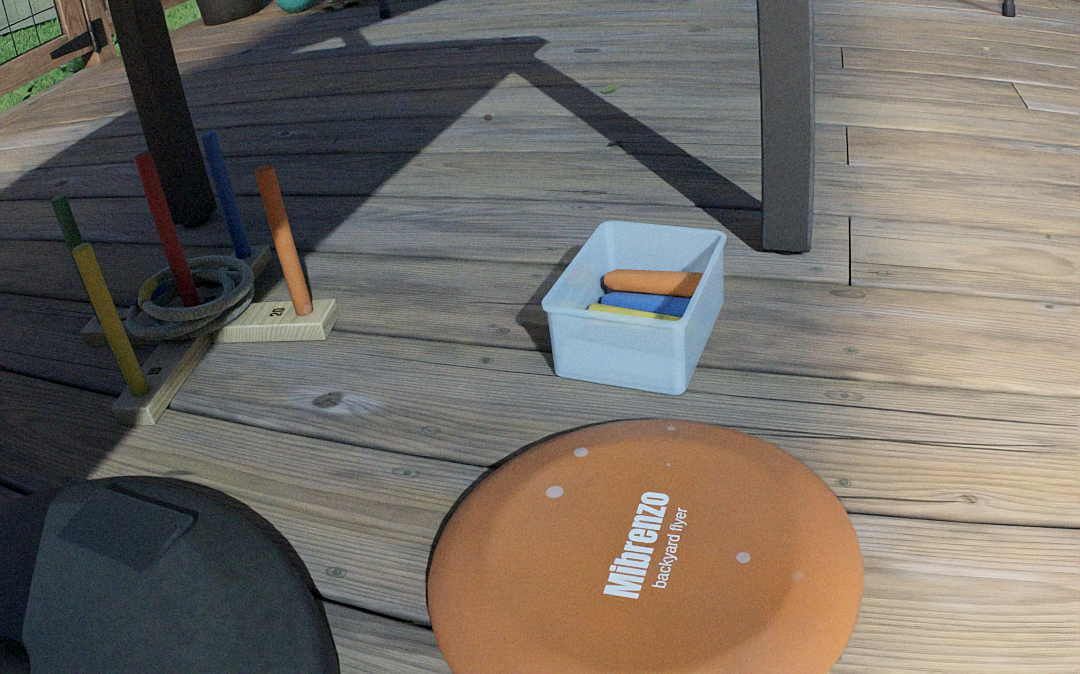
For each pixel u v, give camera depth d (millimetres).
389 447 631
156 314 734
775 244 780
